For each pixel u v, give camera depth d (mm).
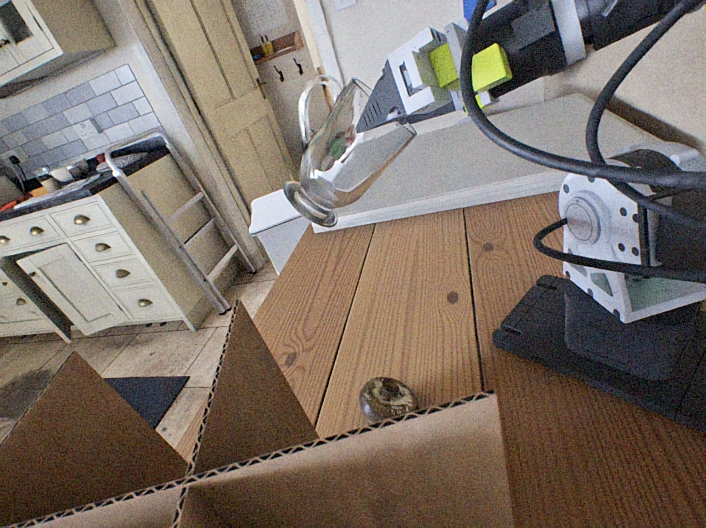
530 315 404
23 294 1938
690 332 312
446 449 123
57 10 1551
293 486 126
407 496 137
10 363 2464
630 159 266
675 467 261
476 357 393
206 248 2229
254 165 2517
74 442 201
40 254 1867
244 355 193
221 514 131
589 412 310
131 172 1795
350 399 398
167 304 1979
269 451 187
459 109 344
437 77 244
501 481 137
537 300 418
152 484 245
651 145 275
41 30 1510
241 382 180
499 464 131
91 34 1686
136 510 124
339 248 695
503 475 135
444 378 383
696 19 544
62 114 2111
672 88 626
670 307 280
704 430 271
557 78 1302
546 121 820
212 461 136
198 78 2057
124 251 1806
